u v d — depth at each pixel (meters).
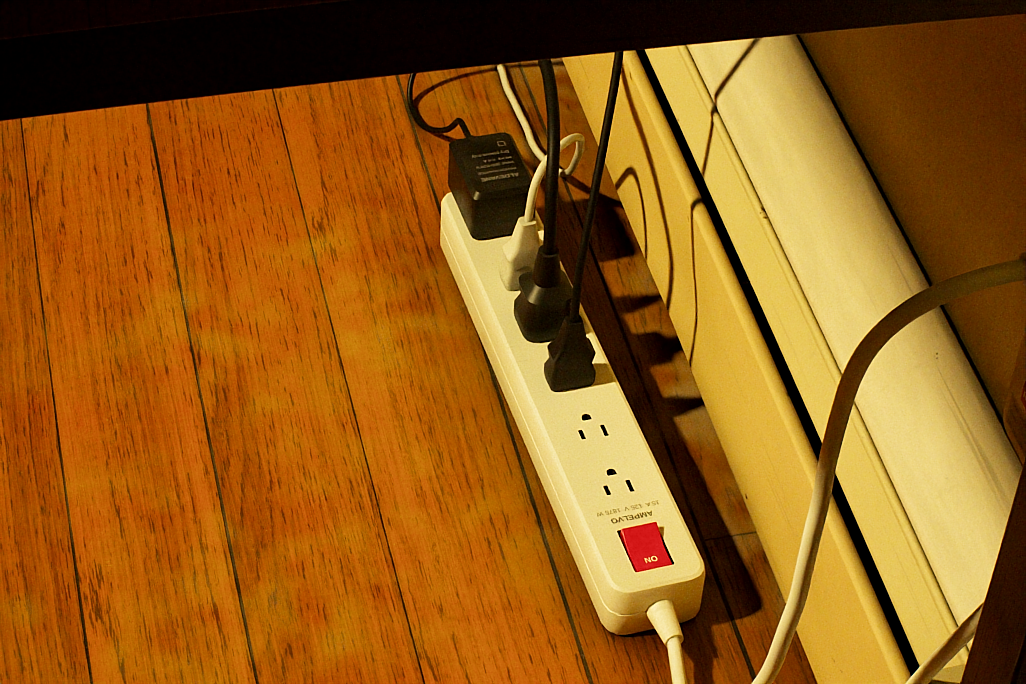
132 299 1.369
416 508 1.259
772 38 1.248
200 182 1.449
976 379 1.054
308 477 1.272
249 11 0.506
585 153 1.486
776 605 1.220
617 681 1.179
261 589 1.212
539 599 1.216
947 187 1.071
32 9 0.463
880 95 1.141
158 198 1.436
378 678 1.173
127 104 0.515
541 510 1.262
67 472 1.266
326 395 1.318
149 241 1.407
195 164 1.462
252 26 0.509
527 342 1.305
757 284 1.192
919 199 1.108
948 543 1.015
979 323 1.054
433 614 1.206
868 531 1.070
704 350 1.275
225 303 1.370
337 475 1.274
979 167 1.031
